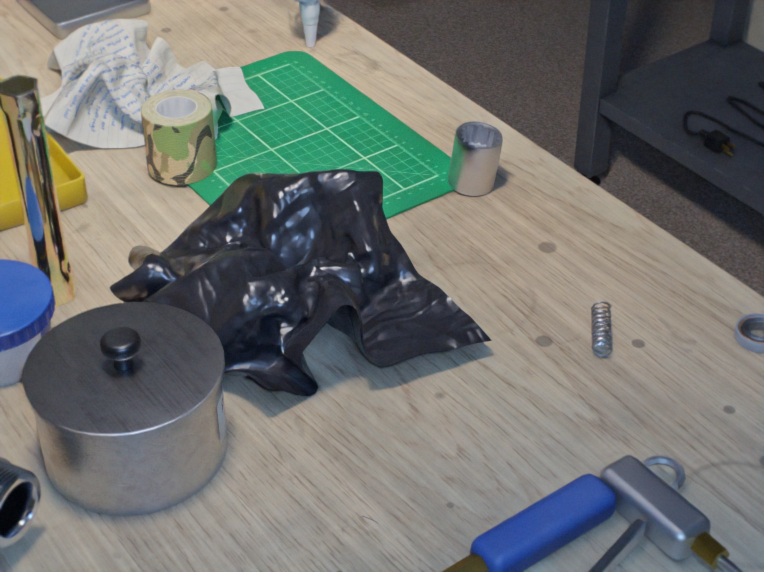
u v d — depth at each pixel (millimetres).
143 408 734
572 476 784
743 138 2351
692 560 736
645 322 889
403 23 3089
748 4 2576
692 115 2408
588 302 905
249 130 1063
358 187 902
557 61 2956
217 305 837
